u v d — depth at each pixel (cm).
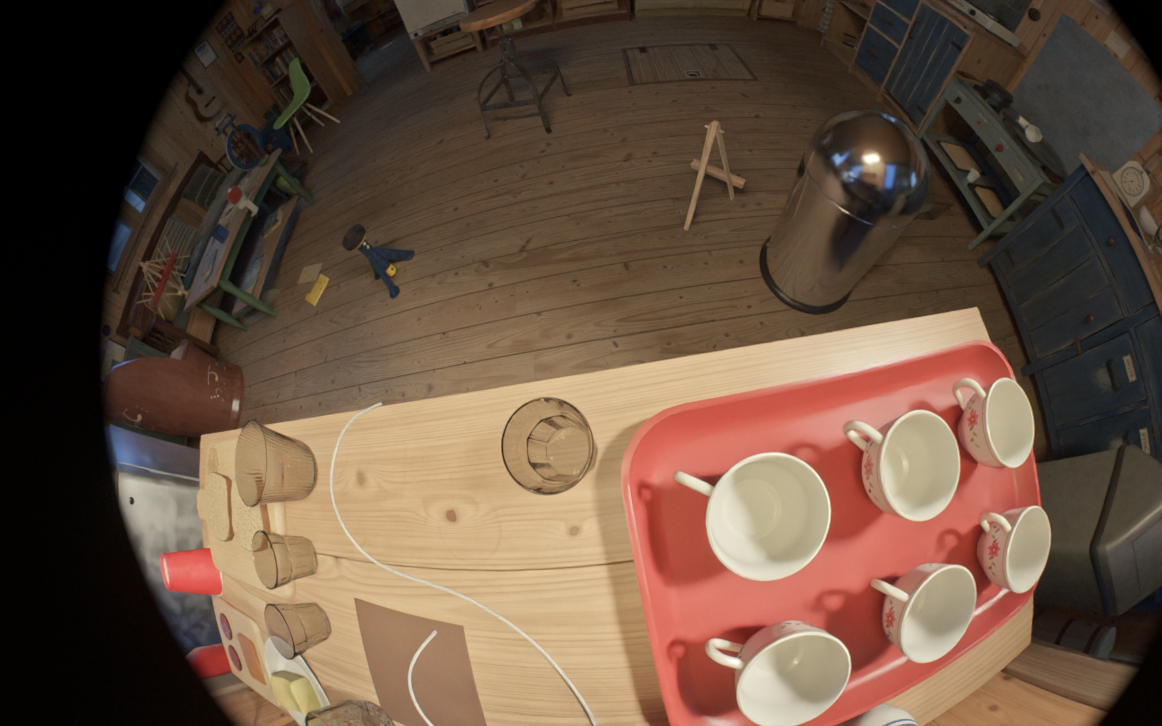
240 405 99.9
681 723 17.8
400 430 27.5
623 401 28.8
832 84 174.0
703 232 128.1
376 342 113.6
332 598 20.9
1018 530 21.5
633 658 21.8
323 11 112.9
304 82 131.1
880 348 30.4
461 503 25.6
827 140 67.7
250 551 19.2
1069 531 43.5
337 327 116.0
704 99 159.4
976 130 101.4
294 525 23.0
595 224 129.3
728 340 114.1
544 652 21.5
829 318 117.1
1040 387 99.0
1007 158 90.7
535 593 23.5
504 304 118.3
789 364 29.8
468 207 134.5
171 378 52.0
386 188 143.3
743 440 27.6
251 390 104.7
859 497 25.8
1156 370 38.8
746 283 121.1
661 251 125.1
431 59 185.7
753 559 22.0
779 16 208.9
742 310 117.6
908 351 30.3
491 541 24.7
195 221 99.6
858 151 62.3
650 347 113.2
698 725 18.4
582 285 120.5
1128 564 22.6
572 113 155.5
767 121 153.8
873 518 25.2
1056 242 79.7
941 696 18.0
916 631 19.6
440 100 171.7
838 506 25.7
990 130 93.6
